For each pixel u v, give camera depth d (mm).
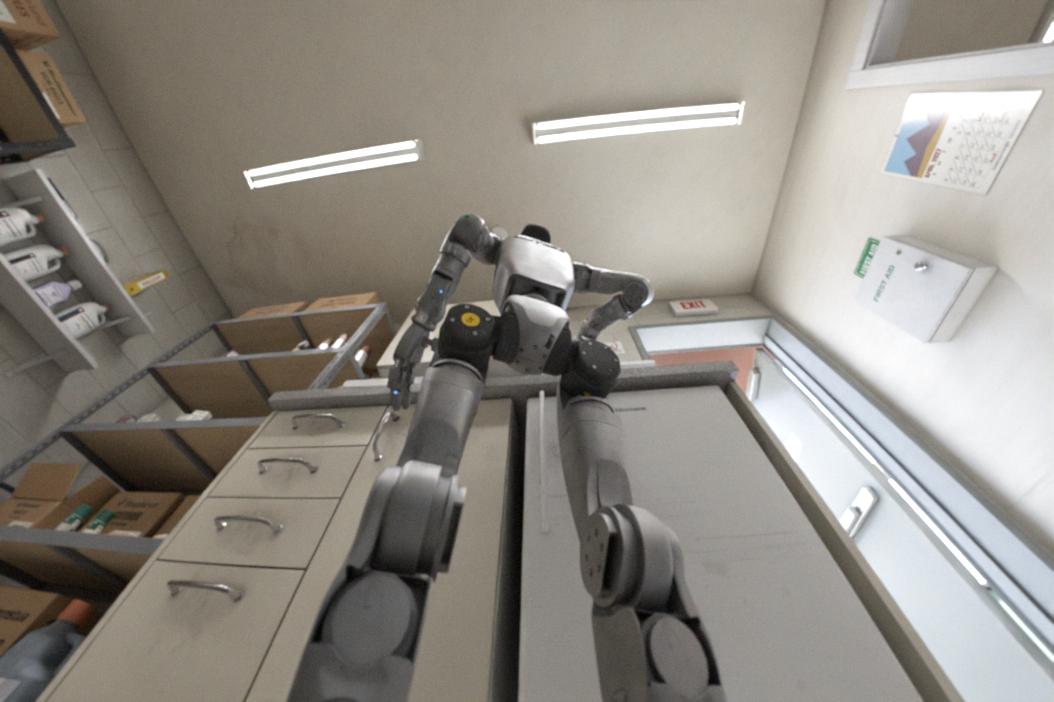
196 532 640
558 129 1810
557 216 2120
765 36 1574
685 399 790
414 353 632
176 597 534
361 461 763
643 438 710
